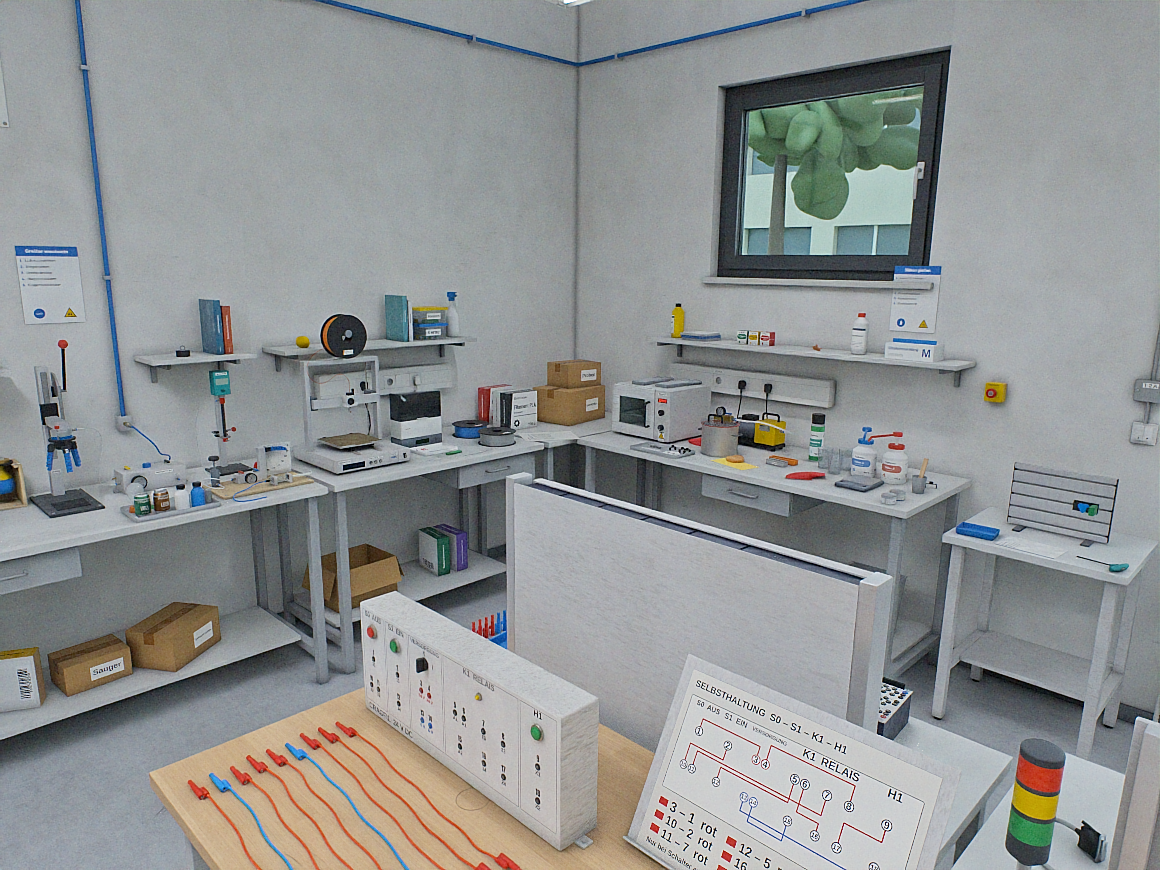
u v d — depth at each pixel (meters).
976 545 3.028
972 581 3.642
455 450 3.993
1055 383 3.284
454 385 4.602
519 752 1.361
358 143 3.944
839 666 1.312
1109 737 3.157
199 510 2.987
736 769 1.266
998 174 3.320
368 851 1.315
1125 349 3.094
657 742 1.639
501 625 2.269
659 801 1.330
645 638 1.620
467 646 1.502
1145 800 1.094
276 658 3.727
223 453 3.580
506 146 4.587
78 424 3.275
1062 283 3.213
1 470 2.974
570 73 4.837
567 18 4.751
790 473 3.596
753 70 4.043
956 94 3.388
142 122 3.261
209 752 1.581
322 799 1.441
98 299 3.253
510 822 1.393
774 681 1.409
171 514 2.915
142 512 2.867
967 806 1.535
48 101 3.025
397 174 4.124
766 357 4.236
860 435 3.925
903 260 3.700
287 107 3.669
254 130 3.581
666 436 4.171
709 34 4.135
